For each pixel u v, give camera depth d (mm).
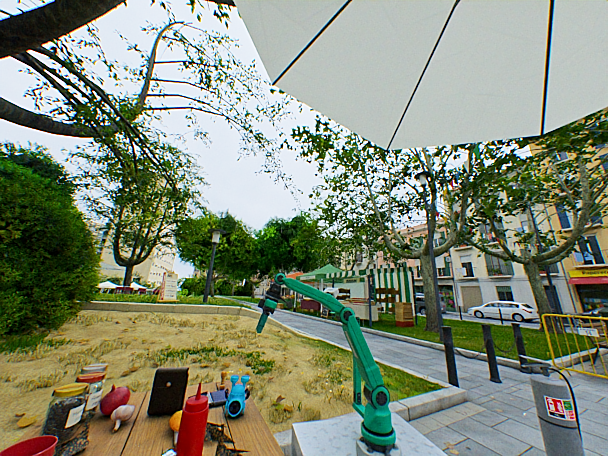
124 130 4269
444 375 3480
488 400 2658
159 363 2534
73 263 3760
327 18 883
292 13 842
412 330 7496
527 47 925
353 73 1041
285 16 845
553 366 3943
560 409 1569
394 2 859
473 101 1103
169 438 620
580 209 7612
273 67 995
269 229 26911
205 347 3097
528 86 1020
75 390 617
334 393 2279
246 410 784
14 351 2561
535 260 9111
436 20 911
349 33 926
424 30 934
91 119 4102
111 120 4003
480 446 1804
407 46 973
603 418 2347
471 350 4861
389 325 8580
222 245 24818
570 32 860
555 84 990
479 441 1867
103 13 2112
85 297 4184
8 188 3135
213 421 709
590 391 3083
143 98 5525
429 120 1211
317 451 873
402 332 6898
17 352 2529
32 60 3072
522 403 2618
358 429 1029
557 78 973
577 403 2683
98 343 2847
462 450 1746
